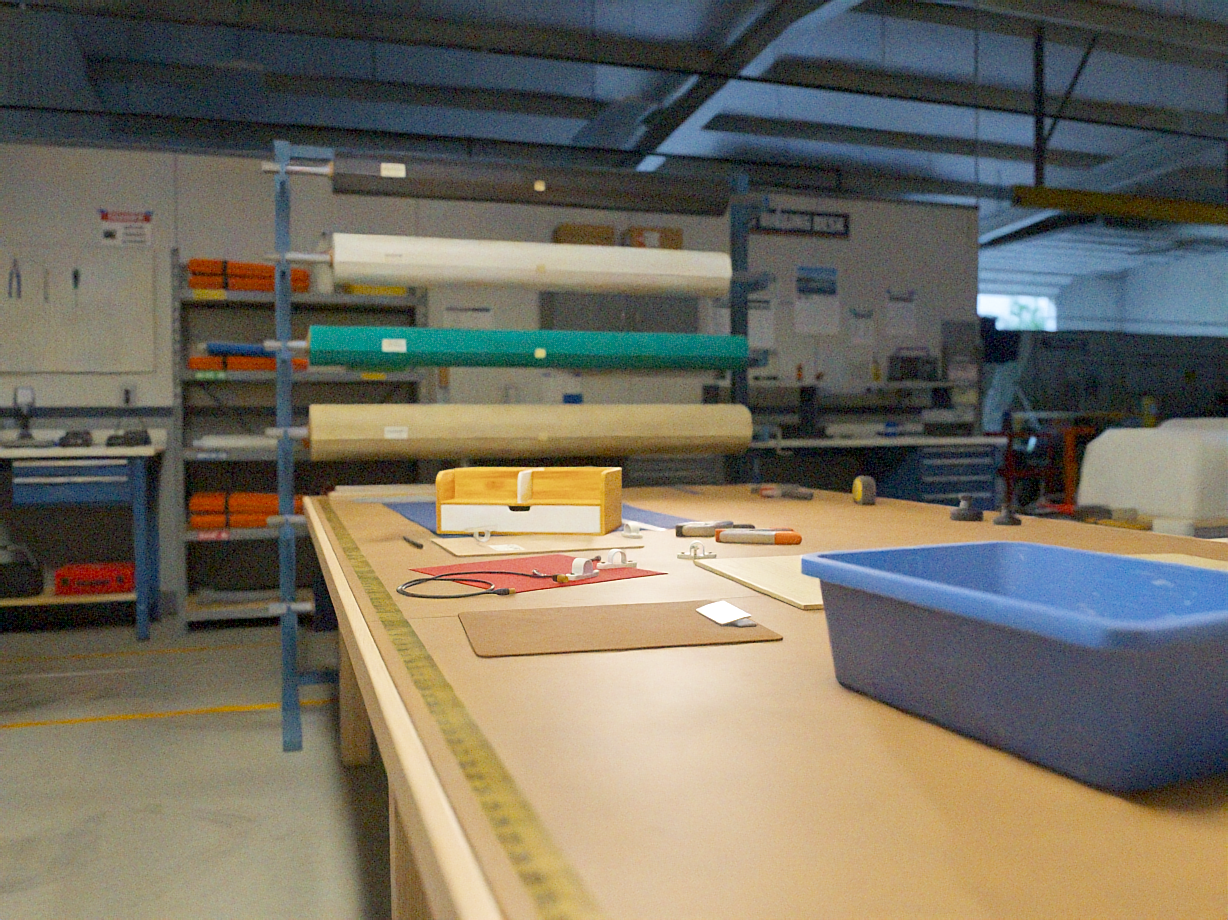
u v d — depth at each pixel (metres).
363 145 11.846
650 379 5.996
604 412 3.481
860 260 6.413
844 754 0.689
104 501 4.580
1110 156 13.358
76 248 4.984
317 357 3.189
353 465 5.476
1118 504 3.899
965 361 6.665
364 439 3.209
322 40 9.266
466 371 5.651
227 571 5.291
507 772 0.657
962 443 5.825
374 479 5.513
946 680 0.735
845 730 0.742
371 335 3.234
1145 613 0.827
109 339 5.048
